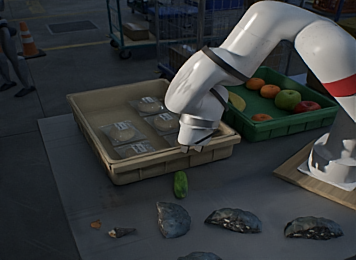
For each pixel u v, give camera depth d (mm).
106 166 793
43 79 3252
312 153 800
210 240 664
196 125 694
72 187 801
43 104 2802
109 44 4158
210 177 829
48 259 1502
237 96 1106
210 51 590
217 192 783
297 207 738
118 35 3880
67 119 1076
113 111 1095
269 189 790
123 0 6595
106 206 747
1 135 2398
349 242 652
